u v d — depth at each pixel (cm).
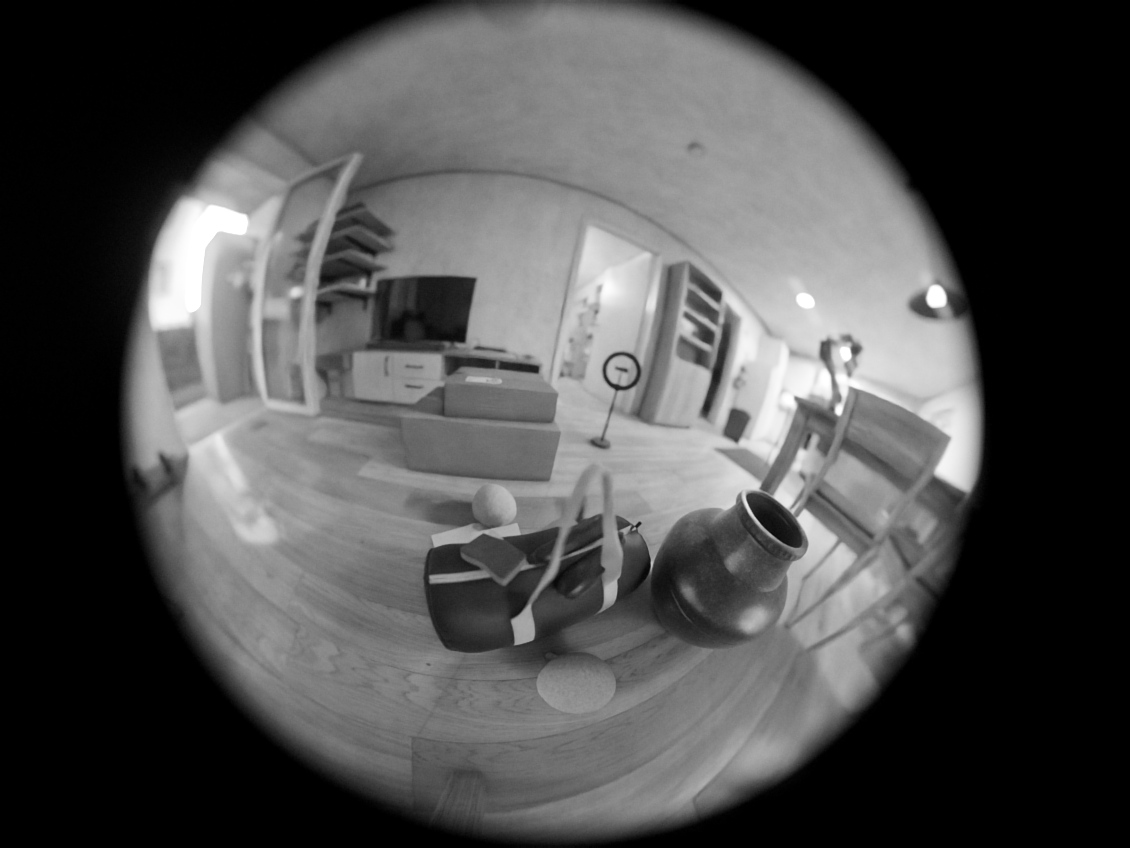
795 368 209.2
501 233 123.0
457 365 160.4
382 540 38.1
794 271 62.2
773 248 61.9
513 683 14.2
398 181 60.1
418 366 114.8
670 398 188.4
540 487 83.4
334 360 86.9
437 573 21.8
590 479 20.2
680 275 146.8
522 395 76.2
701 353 202.5
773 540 14.7
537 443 79.0
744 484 103.8
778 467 51.0
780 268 76.8
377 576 27.3
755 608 10.6
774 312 160.7
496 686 12.7
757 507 29.5
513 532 53.7
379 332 116.6
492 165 76.6
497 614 19.6
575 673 13.7
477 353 126.2
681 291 150.1
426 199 85.3
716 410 280.0
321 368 84.6
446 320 129.7
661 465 119.4
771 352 211.4
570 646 25.0
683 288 146.7
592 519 35.8
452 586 20.8
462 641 14.9
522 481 84.9
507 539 35.5
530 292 152.3
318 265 40.0
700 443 176.4
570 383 339.0
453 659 16.4
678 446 157.2
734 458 150.4
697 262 160.4
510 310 155.4
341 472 52.2
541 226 126.3
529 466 82.7
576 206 120.2
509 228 122.1
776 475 51.3
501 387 72.9
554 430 78.7
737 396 263.3
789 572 25.4
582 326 344.2
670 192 78.0
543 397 79.0
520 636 18.8
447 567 23.3
